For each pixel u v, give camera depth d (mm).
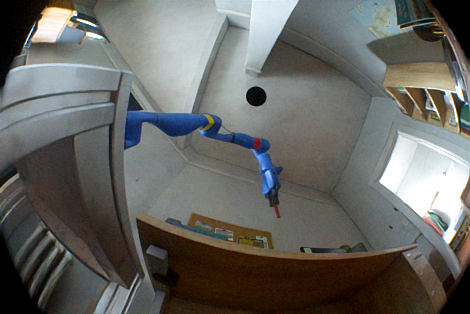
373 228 1487
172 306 404
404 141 2293
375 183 1707
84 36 651
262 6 427
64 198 119
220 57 1943
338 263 338
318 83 2043
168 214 1124
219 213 1371
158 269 302
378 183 1648
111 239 102
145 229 282
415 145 2302
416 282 199
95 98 62
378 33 633
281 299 431
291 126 2320
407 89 778
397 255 404
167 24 1660
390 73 923
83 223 75
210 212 1342
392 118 1531
